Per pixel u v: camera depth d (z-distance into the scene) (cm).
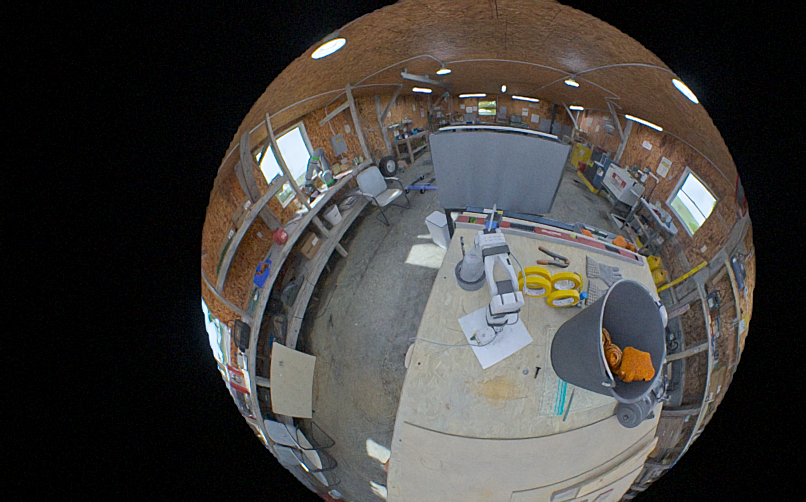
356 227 222.0
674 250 111.9
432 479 14.1
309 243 119.9
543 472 14.8
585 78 64.3
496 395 35.6
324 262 139.8
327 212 150.5
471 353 43.1
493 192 98.7
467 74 154.2
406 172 338.2
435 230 163.7
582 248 64.5
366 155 169.8
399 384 104.4
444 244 177.0
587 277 56.6
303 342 105.2
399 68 68.6
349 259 182.4
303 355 82.2
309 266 121.7
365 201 203.3
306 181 93.8
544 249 61.9
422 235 201.0
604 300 22.9
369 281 162.9
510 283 26.8
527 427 28.4
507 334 43.8
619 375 20.1
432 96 384.7
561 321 47.5
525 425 28.9
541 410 31.1
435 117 461.6
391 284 161.3
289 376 49.2
